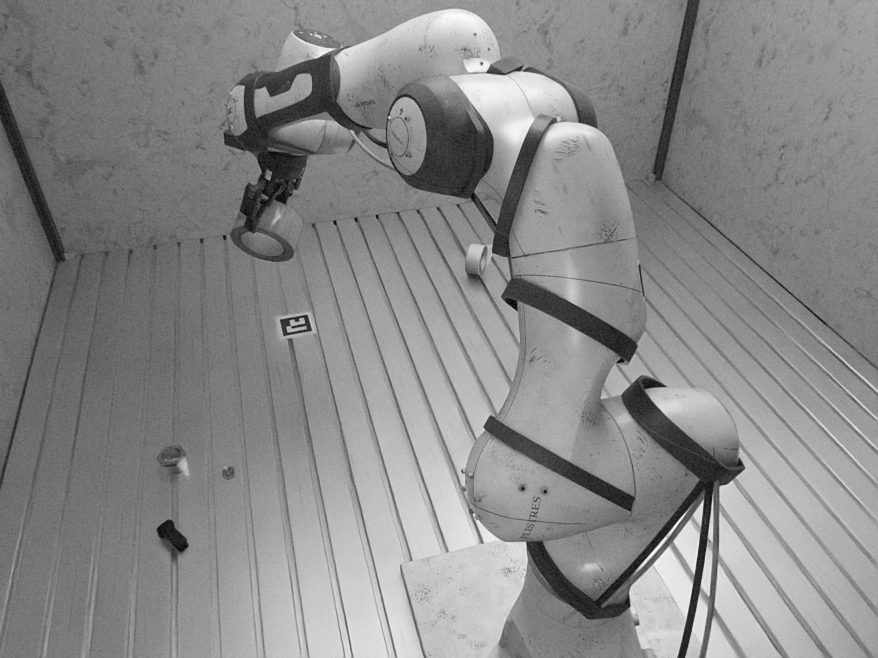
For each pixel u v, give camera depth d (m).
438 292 1.445
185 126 1.442
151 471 1.065
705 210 1.695
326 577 0.928
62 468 1.067
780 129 1.407
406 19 1.440
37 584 0.913
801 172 1.373
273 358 1.275
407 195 1.689
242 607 0.893
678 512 0.606
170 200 1.528
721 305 1.420
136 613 0.883
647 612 0.874
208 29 1.345
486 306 1.408
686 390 0.639
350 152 1.581
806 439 1.133
